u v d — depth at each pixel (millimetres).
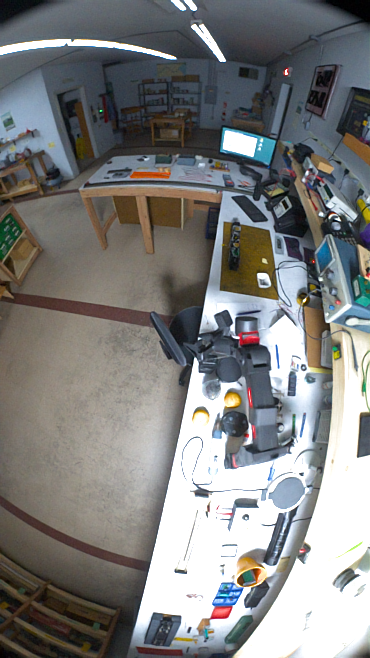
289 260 1156
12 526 1115
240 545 609
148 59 2059
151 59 2095
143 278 2173
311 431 804
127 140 4101
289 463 755
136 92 3316
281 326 931
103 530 1263
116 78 2757
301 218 1141
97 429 1623
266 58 1214
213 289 1059
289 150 1022
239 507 647
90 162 3518
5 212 1494
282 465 753
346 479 389
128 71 2541
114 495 1411
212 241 2390
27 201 3012
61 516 1274
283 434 805
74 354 1861
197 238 2405
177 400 1733
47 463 1469
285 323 936
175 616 390
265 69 2067
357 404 469
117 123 4518
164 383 1784
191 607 435
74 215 2653
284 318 945
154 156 1723
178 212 2176
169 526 655
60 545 1129
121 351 1881
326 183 720
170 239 2393
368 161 362
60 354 1858
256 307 1019
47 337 1920
